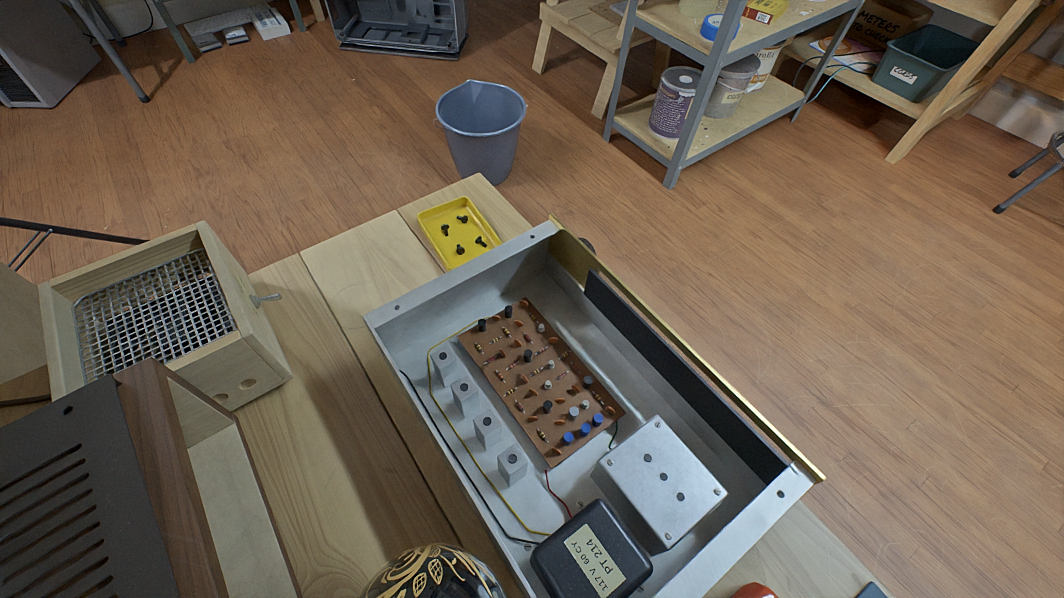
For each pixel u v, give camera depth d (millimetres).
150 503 243
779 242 1559
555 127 1921
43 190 1670
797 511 373
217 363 357
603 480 358
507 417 413
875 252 1537
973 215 1644
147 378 298
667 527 321
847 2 1518
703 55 1333
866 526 1054
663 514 325
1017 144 1886
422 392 426
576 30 1873
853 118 1980
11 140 1835
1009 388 1256
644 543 348
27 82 1852
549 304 485
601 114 1942
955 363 1299
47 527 235
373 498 376
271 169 1750
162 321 387
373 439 404
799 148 1856
